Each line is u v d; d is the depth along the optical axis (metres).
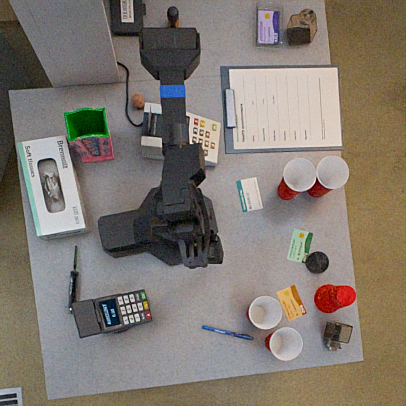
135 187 0.966
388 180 1.779
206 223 0.704
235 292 0.988
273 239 0.993
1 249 1.658
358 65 1.762
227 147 0.979
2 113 1.508
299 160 0.891
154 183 0.970
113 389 0.968
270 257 0.993
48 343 0.955
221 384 1.734
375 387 1.786
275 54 0.988
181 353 0.979
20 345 1.668
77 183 0.931
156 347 0.975
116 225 0.910
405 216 1.787
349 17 1.757
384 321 1.785
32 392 1.674
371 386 1.785
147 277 0.971
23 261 1.665
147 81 0.965
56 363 0.957
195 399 1.726
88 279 0.961
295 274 0.999
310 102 0.992
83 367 0.962
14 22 0.977
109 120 0.960
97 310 0.827
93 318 0.823
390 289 1.786
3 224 1.657
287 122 0.989
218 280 0.984
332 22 1.751
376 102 1.771
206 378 0.985
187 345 0.980
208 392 1.730
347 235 1.007
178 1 0.969
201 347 0.983
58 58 0.855
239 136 0.980
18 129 0.944
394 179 1.781
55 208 0.927
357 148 1.767
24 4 0.709
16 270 1.663
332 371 1.770
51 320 0.955
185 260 0.711
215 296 0.984
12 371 1.667
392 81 1.775
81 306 0.815
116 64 0.902
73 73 0.909
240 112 0.980
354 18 1.759
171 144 0.596
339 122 0.999
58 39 0.800
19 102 0.944
